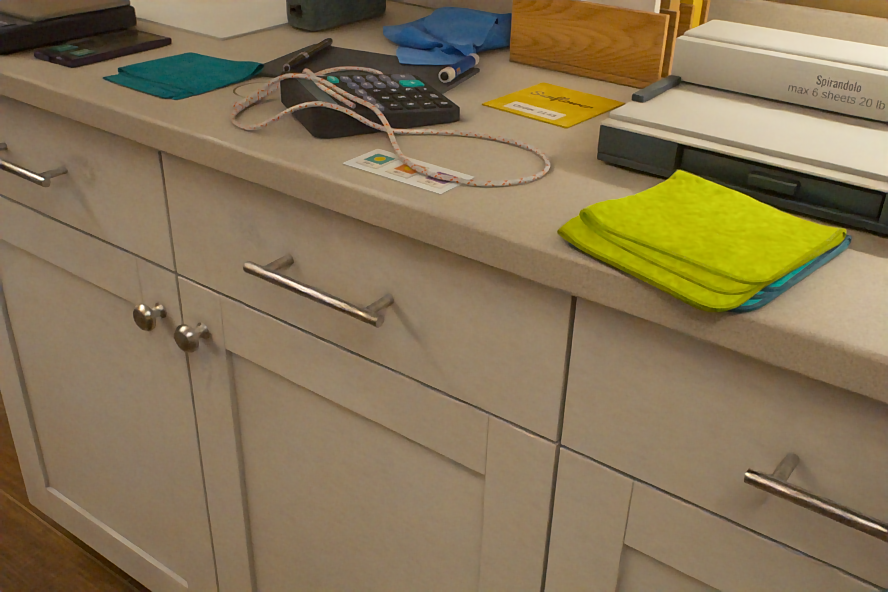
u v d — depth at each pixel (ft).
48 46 3.748
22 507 5.669
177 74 3.398
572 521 2.669
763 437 2.177
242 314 3.257
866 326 1.950
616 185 2.605
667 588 2.584
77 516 4.877
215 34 3.947
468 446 2.813
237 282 3.199
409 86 3.184
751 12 3.661
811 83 2.754
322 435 3.296
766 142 2.516
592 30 3.477
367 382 2.986
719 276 2.037
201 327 3.422
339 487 3.359
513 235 2.299
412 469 3.063
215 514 3.951
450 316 2.642
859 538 2.129
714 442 2.266
